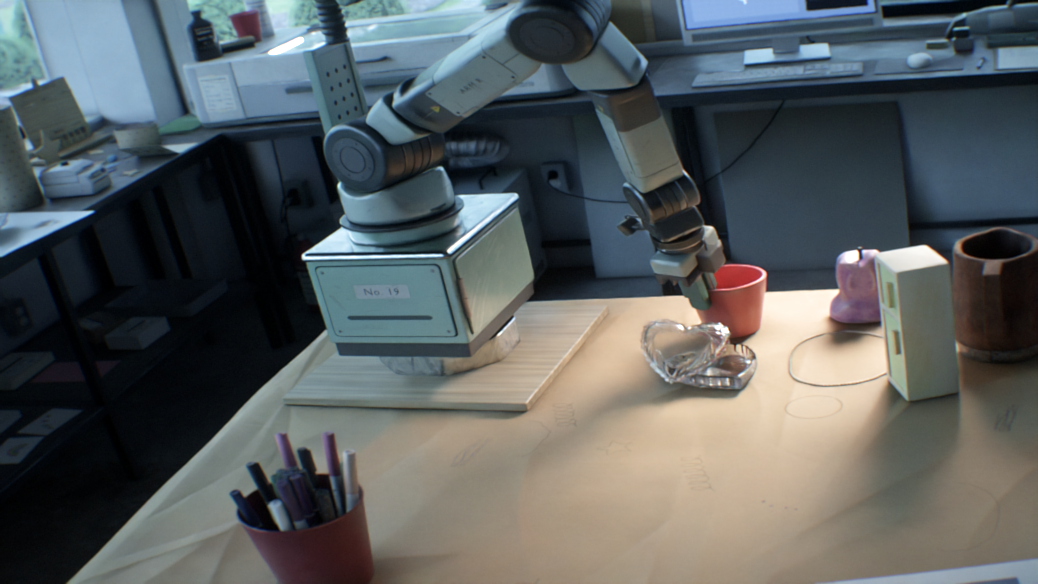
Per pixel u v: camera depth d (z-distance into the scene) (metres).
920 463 1.493
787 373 1.778
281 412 1.891
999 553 1.292
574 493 1.551
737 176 4.343
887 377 1.710
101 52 4.386
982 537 1.325
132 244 4.651
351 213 1.821
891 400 1.655
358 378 1.935
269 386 2.022
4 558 3.205
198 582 1.465
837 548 1.353
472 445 1.709
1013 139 4.110
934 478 1.456
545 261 4.667
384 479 1.652
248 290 4.192
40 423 3.378
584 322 2.019
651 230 1.782
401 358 1.909
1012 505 1.374
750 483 1.512
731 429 1.648
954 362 1.624
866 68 3.662
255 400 1.978
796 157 4.275
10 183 3.459
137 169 3.748
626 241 4.496
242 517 1.395
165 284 4.277
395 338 1.854
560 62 1.565
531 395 1.797
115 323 3.929
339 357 2.023
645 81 1.603
